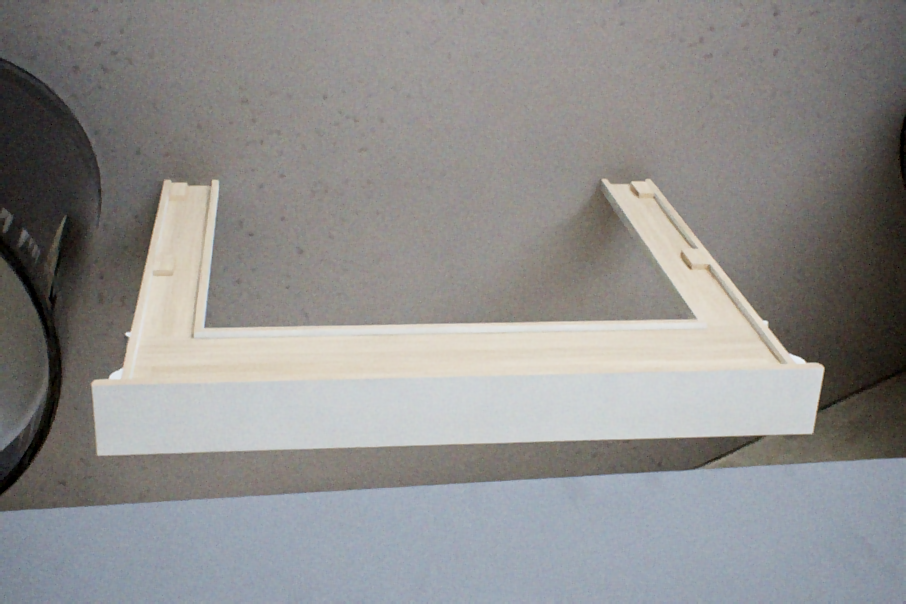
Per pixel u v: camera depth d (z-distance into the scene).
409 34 0.332
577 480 0.081
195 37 0.325
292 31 0.327
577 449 0.390
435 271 0.360
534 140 0.348
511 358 0.254
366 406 0.246
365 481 0.384
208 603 0.065
